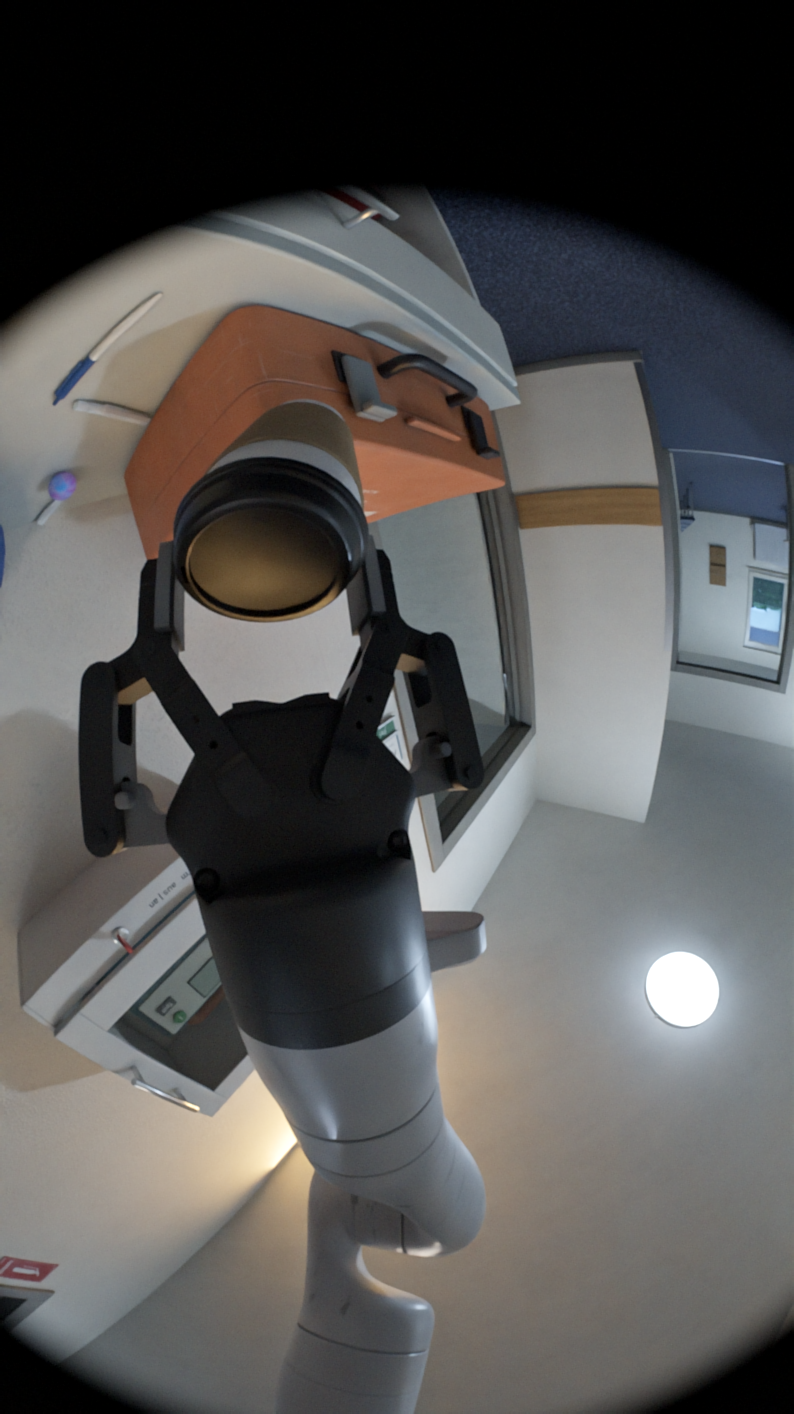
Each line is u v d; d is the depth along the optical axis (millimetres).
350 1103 92
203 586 94
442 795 2637
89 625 350
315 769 108
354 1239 116
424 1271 592
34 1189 259
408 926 104
